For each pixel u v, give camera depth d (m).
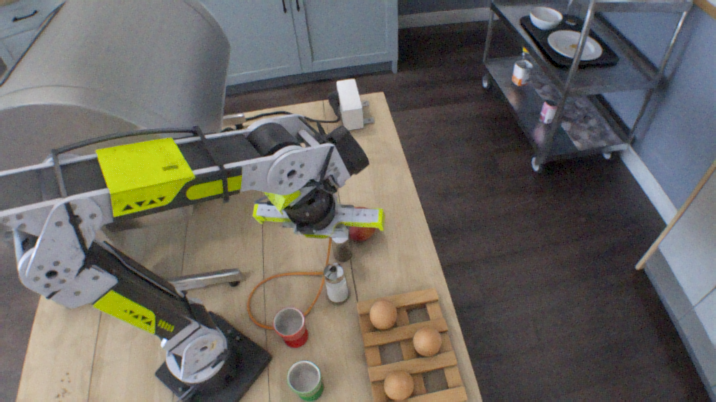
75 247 0.329
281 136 0.442
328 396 0.621
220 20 2.047
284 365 0.655
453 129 2.147
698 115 1.420
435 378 0.630
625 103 1.867
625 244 1.642
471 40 2.712
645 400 1.231
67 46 0.516
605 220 1.728
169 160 0.375
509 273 1.600
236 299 0.736
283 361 0.660
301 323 0.666
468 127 2.152
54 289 0.337
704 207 1.157
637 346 1.359
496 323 1.472
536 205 1.804
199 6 0.762
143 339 0.690
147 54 0.572
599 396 1.264
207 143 0.402
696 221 1.199
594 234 1.686
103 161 0.350
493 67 2.237
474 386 0.617
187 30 0.684
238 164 0.399
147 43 0.586
